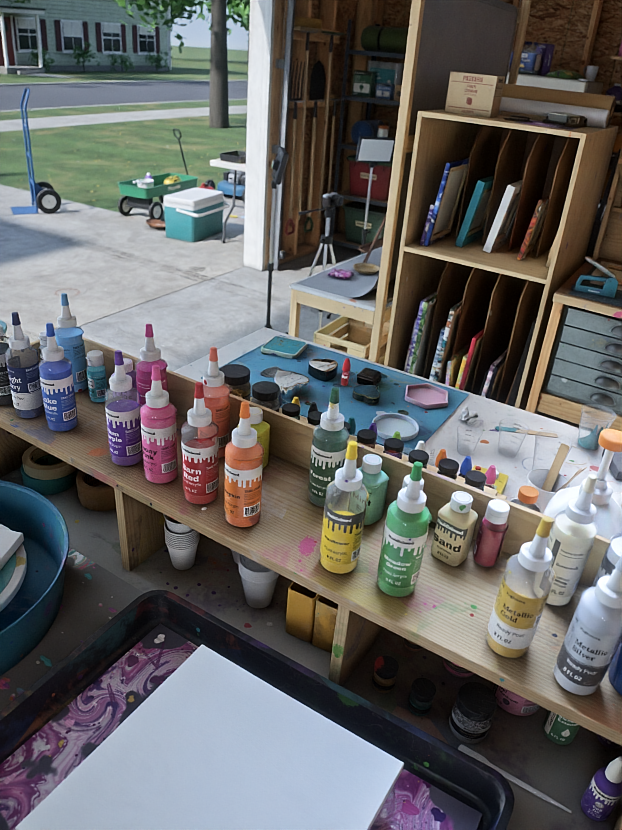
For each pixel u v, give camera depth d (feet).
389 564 2.641
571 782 2.677
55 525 3.506
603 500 3.136
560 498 3.257
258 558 2.906
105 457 3.459
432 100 9.257
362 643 3.083
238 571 3.663
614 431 3.062
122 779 2.312
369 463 2.985
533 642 2.545
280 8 14.657
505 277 9.568
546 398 8.857
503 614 2.391
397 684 3.070
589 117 8.293
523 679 2.386
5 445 4.205
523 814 2.548
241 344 6.210
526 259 8.984
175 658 3.091
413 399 5.370
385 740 2.755
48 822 2.154
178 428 3.763
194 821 2.201
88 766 2.344
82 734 2.709
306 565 2.849
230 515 3.013
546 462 4.750
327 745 2.491
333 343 11.791
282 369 5.786
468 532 2.819
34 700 2.713
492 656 2.473
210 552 3.782
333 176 19.919
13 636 2.856
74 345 3.886
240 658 3.087
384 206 18.249
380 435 4.890
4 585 3.104
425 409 5.320
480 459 4.727
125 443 3.322
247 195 16.867
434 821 2.488
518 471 4.622
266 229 17.067
